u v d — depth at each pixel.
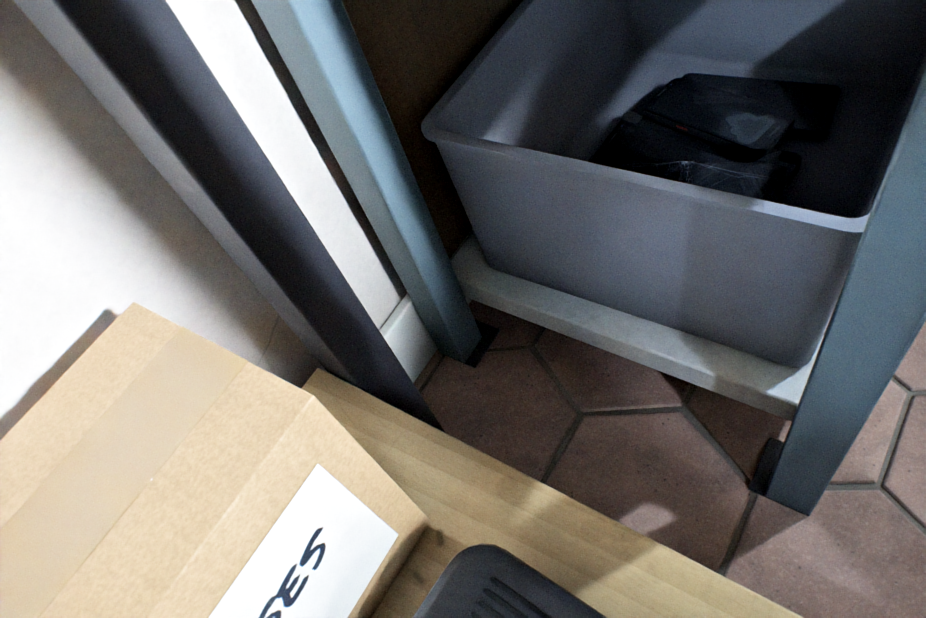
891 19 0.560
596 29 0.631
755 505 0.517
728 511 0.520
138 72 0.269
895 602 0.458
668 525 0.524
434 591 0.323
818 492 0.462
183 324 0.422
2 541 0.260
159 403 0.282
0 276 0.322
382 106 0.433
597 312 0.540
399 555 0.377
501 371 0.647
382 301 0.595
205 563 0.242
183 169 0.306
